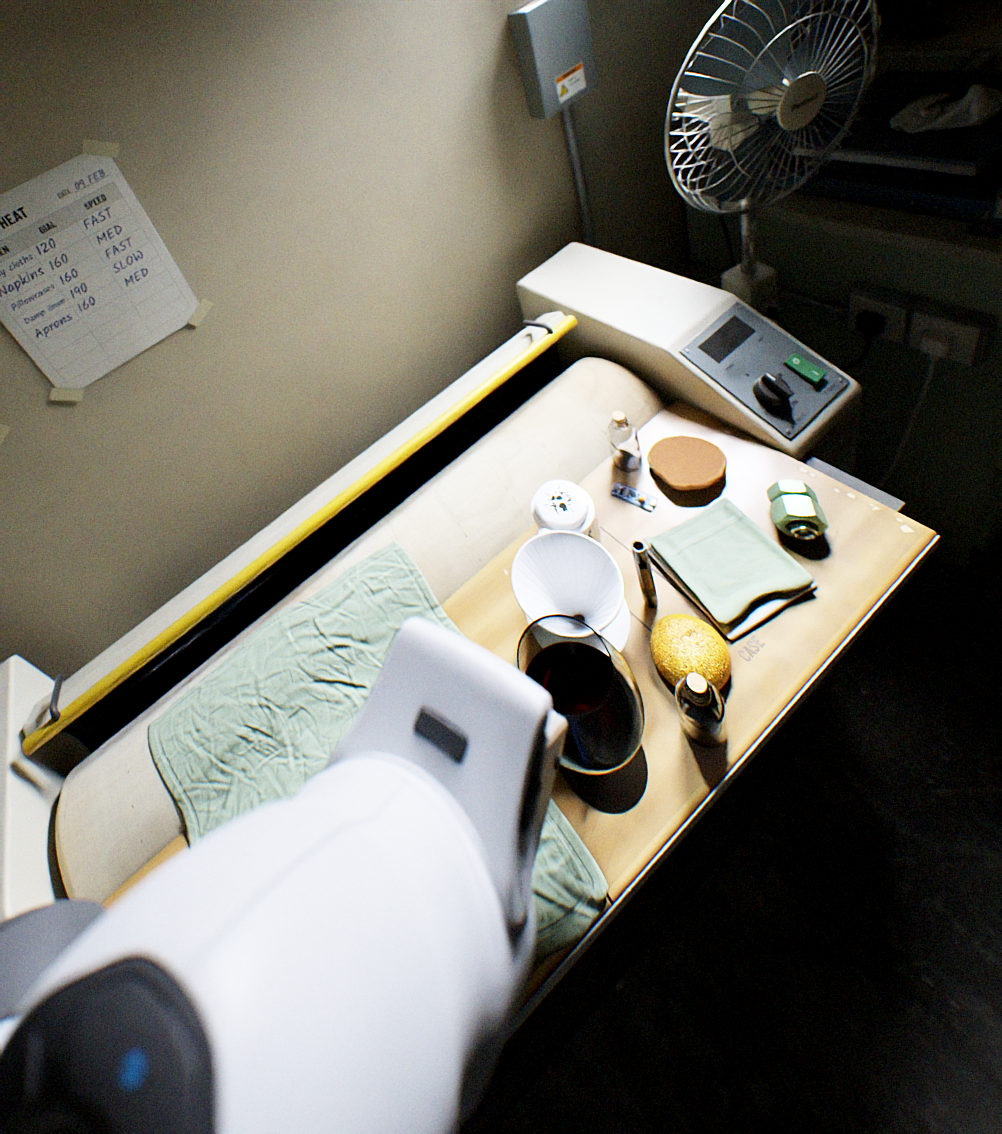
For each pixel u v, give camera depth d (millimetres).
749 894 1050
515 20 982
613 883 517
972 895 961
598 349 986
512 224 1155
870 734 1148
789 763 1159
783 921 1013
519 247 1184
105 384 877
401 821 192
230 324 941
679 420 846
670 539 708
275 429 1048
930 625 1240
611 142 1209
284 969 127
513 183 1122
